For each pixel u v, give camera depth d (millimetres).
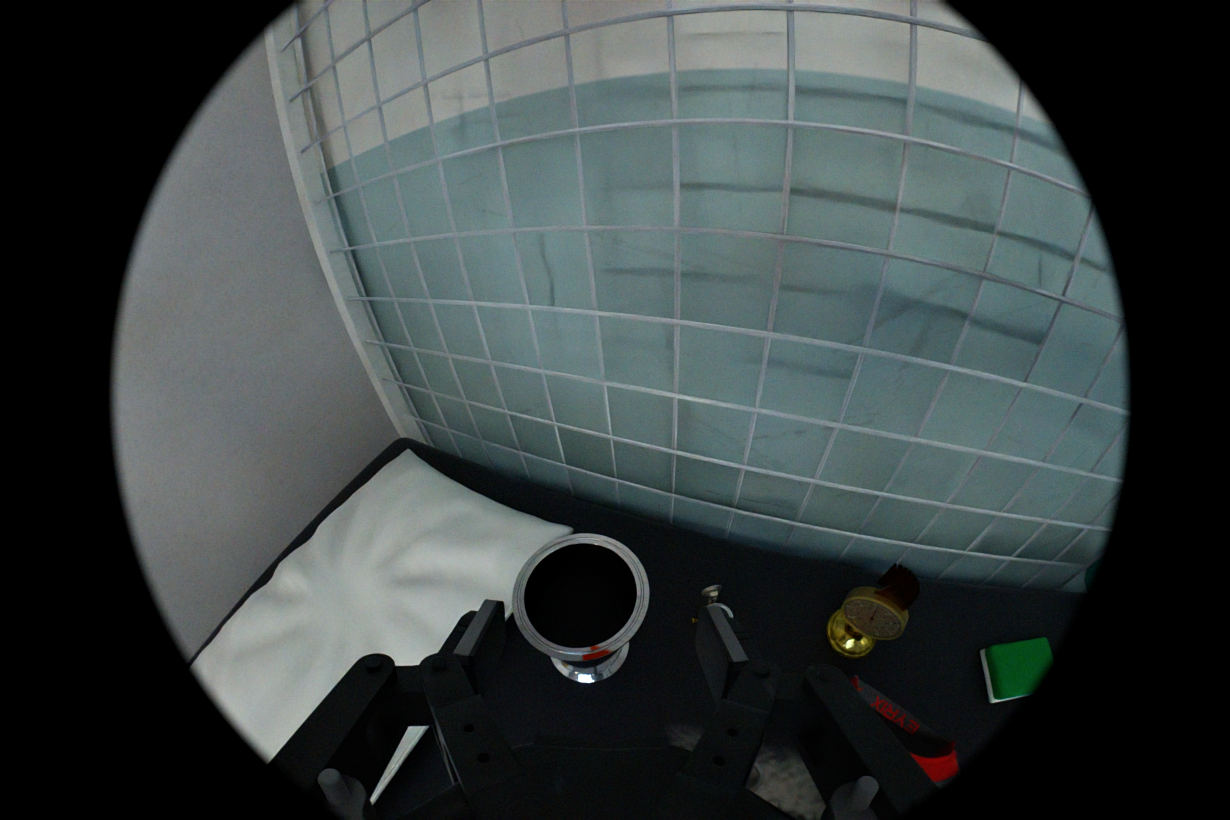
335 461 766
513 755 52
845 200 304
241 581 520
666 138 336
